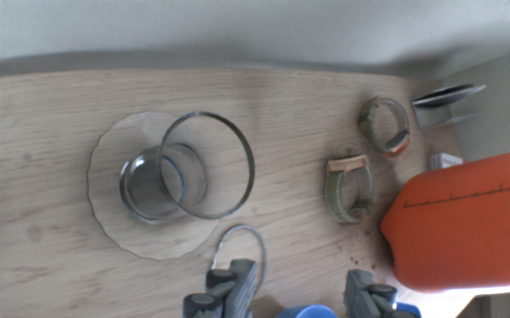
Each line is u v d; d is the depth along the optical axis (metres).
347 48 0.433
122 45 0.294
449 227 0.338
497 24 0.415
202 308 0.127
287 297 0.344
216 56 0.374
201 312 0.125
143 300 0.266
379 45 0.442
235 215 0.330
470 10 0.360
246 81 0.367
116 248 0.263
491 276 0.305
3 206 0.217
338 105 0.441
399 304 0.385
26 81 0.242
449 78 0.703
